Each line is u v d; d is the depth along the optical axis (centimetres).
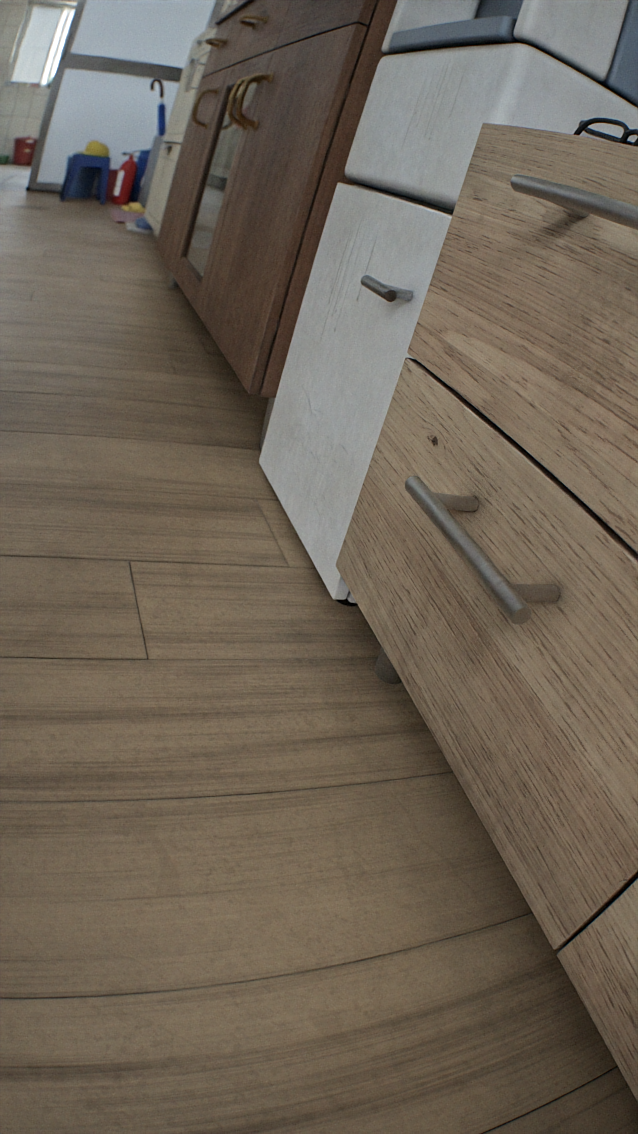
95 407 101.7
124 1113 27.9
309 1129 29.7
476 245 44.1
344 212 72.1
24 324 128.9
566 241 35.8
